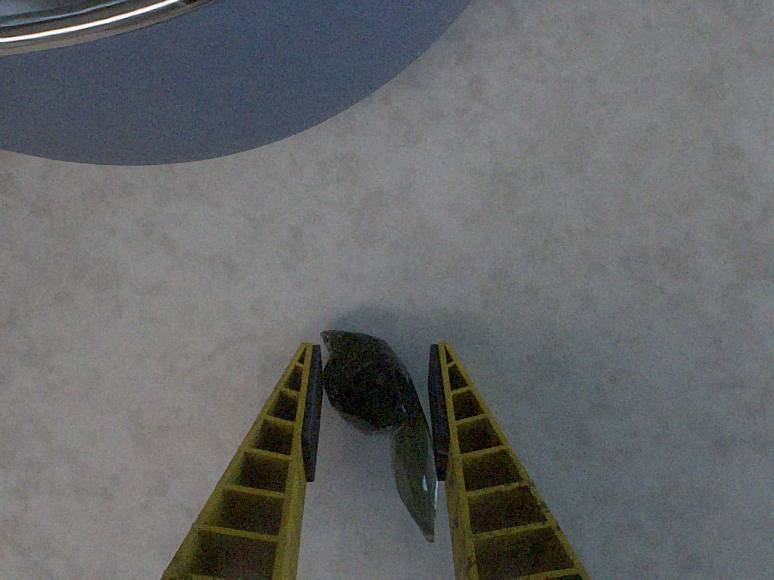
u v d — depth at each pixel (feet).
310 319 0.558
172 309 0.563
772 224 0.545
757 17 0.552
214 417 0.559
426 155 0.559
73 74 0.277
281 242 0.562
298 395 0.454
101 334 0.565
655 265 0.548
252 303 0.561
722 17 0.553
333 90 0.372
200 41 0.275
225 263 0.563
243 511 0.398
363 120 0.562
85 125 0.326
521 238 0.553
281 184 0.563
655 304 0.547
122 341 0.564
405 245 0.557
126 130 0.337
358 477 0.552
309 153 0.563
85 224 0.569
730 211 0.547
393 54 0.375
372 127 0.562
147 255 0.566
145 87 0.297
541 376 0.549
